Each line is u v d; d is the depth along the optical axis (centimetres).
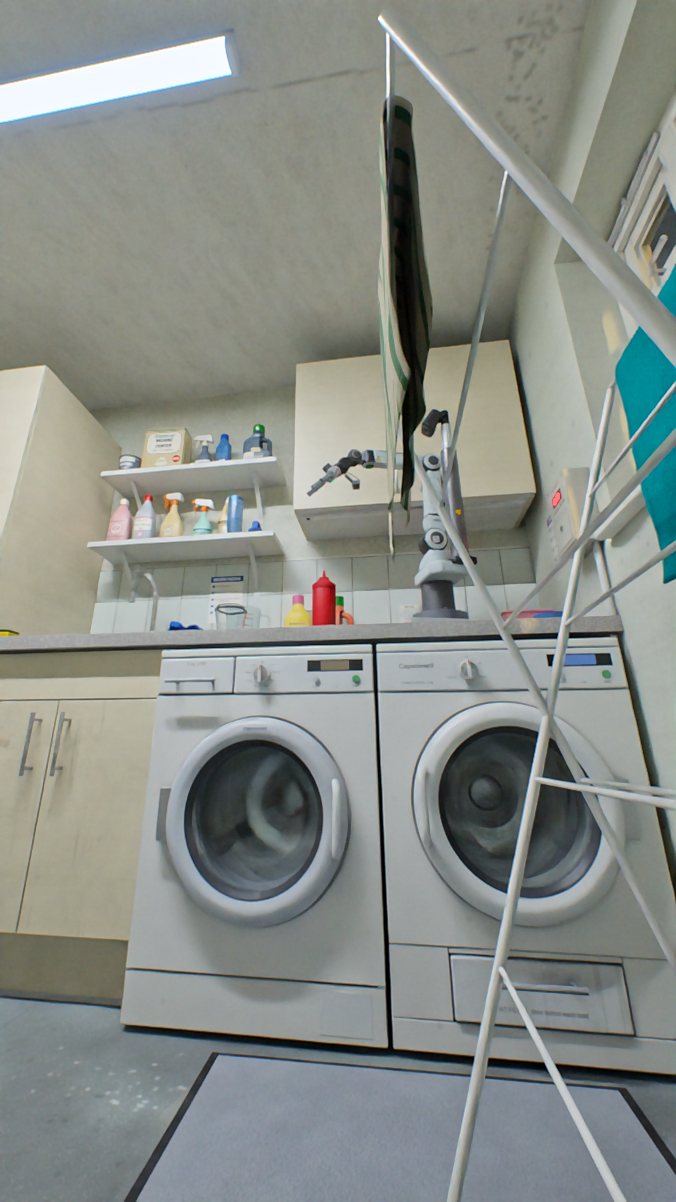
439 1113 84.3
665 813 109.6
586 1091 89.9
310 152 154.3
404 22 41.8
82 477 221.3
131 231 178.0
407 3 123.6
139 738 137.8
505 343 204.0
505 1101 87.2
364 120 146.5
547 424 173.3
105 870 126.9
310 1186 70.0
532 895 103.5
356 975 106.2
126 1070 96.6
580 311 150.6
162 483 230.3
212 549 213.6
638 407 75.3
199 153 154.7
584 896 101.1
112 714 141.5
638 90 117.2
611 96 118.3
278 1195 68.6
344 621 204.0
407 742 121.3
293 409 247.9
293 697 129.6
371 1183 70.5
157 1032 109.7
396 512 190.9
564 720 117.6
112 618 221.4
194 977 110.9
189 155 155.2
